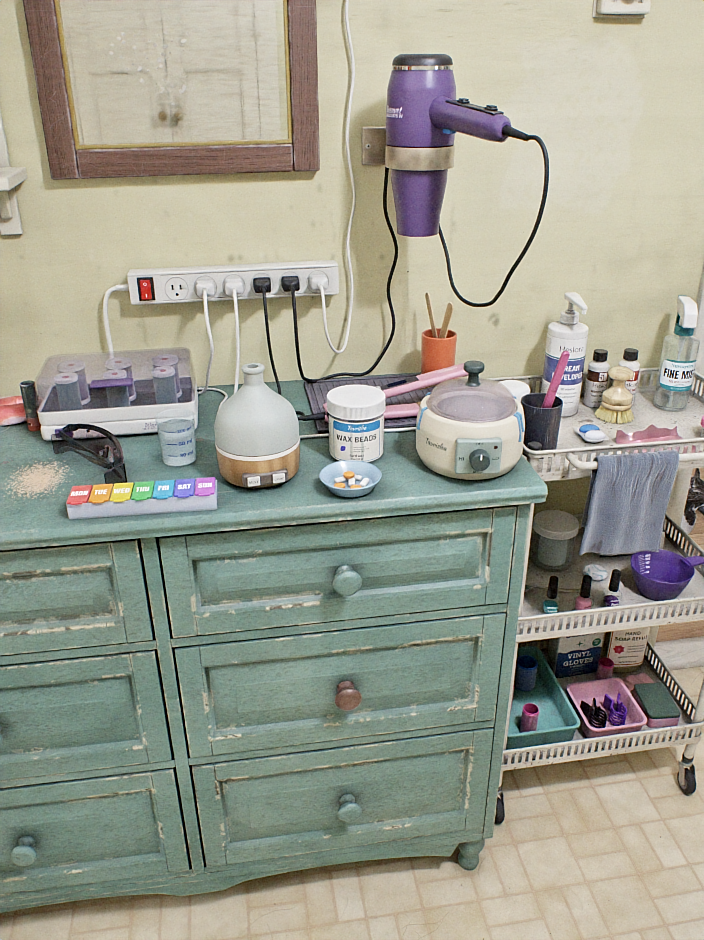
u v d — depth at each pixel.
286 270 1.300
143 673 1.109
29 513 1.002
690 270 1.450
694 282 1.462
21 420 1.243
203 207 1.267
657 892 1.409
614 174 1.347
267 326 1.262
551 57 1.247
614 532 1.209
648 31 1.251
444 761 1.294
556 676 1.709
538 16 1.216
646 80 1.285
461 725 1.260
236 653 1.119
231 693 1.155
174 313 1.336
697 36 1.266
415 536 1.078
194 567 1.050
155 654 1.104
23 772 1.158
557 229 1.376
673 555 1.484
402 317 1.404
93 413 1.171
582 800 1.590
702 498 2.241
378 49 1.203
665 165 1.354
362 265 1.350
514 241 1.373
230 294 1.274
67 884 1.280
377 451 1.113
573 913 1.377
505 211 1.347
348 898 1.407
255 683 1.151
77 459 1.136
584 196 1.357
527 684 1.663
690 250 1.432
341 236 1.323
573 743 1.490
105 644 1.077
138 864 1.285
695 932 1.342
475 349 1.454
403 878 1.441
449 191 1.317
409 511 1.038
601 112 1.297
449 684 1.213
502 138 0.996
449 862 1.470
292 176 1.267
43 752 1.153
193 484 1.013
